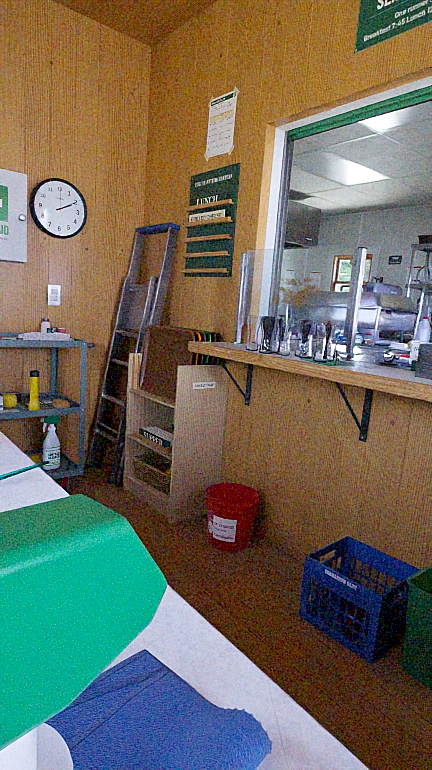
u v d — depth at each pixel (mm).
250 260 2267
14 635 96
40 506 117
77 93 2623
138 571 119
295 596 1842
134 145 2884
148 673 439
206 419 2389
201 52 2472
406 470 1695
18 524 106
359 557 1820
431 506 1630
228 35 2305
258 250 2247
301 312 2410
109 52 2690
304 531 2091
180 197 2686
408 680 1457
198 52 2492
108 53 2687
